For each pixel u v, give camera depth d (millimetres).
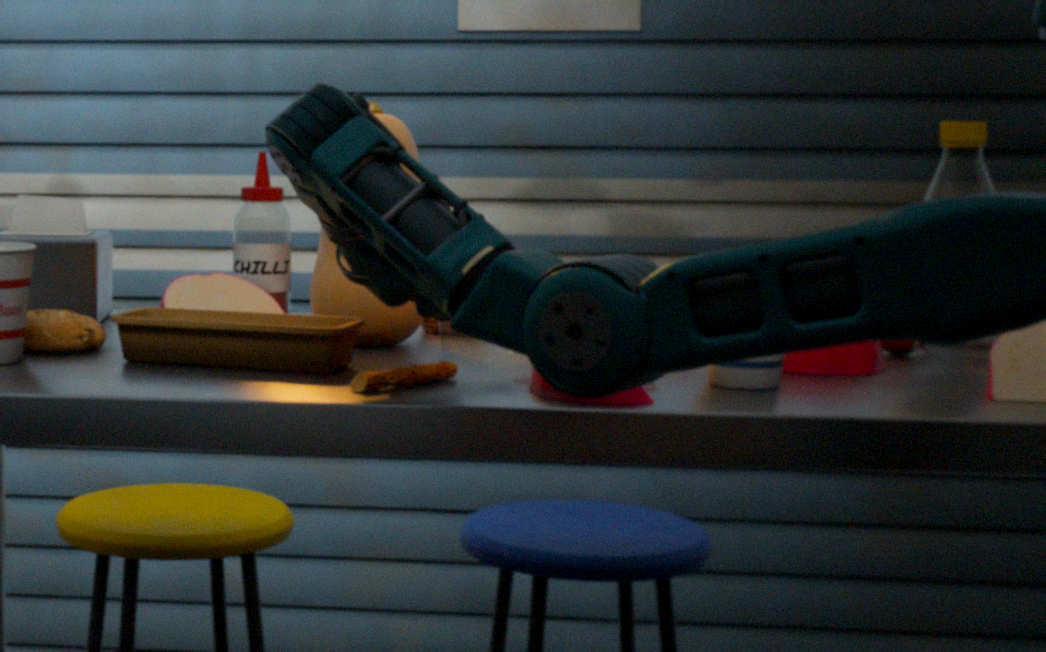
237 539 2045
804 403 1237
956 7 2716
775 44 2769
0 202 2943
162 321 1399
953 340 951
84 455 2950
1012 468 1173
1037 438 1170
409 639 2886
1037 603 2752
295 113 1232
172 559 2024
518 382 1329
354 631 2898
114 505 2191
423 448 1225
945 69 2723
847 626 2796
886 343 1482
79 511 2151
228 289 1623
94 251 1652
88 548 2062
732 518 2811
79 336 1471
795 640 2807
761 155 2778
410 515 2885
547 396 1251
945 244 945
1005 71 2712
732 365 1296
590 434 1209
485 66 2817
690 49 2779
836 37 2747
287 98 2877
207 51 2881
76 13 2901
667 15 2774
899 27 2730
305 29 2853
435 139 2838
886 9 2730
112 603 2963
